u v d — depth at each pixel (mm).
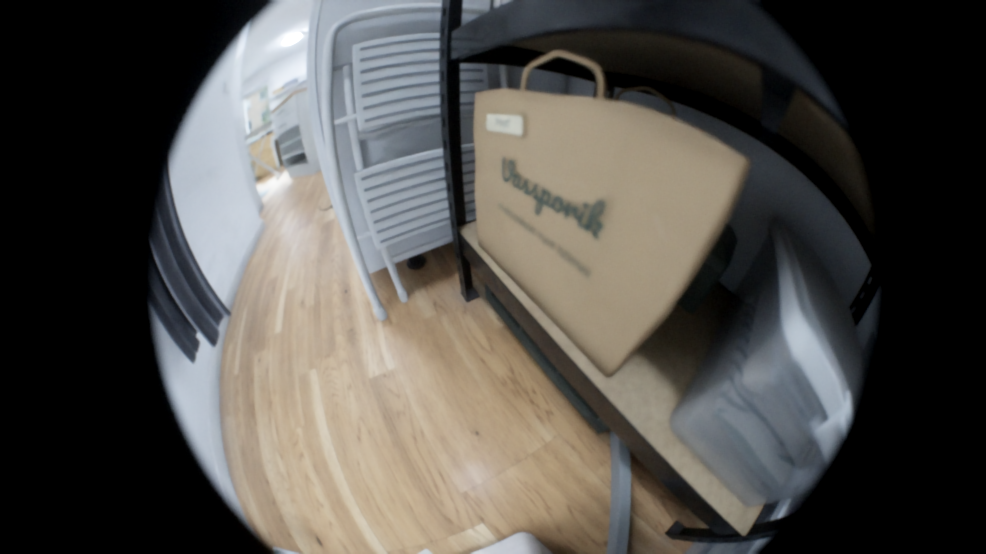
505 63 276
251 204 687
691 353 258
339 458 256
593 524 215
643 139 113
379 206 365
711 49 67
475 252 388
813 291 72
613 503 235
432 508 232
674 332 285
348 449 277
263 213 1018
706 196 94
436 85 296
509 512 242
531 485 281
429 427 346
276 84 1469
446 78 233
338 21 113
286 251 684
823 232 118
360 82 219
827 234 109
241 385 258
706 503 98
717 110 228
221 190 359
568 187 184
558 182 190
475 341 490
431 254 692
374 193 347
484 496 262
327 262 645
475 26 144
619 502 221
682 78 198
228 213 447
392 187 362
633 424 197
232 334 351
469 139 460
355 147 305
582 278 219
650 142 110
